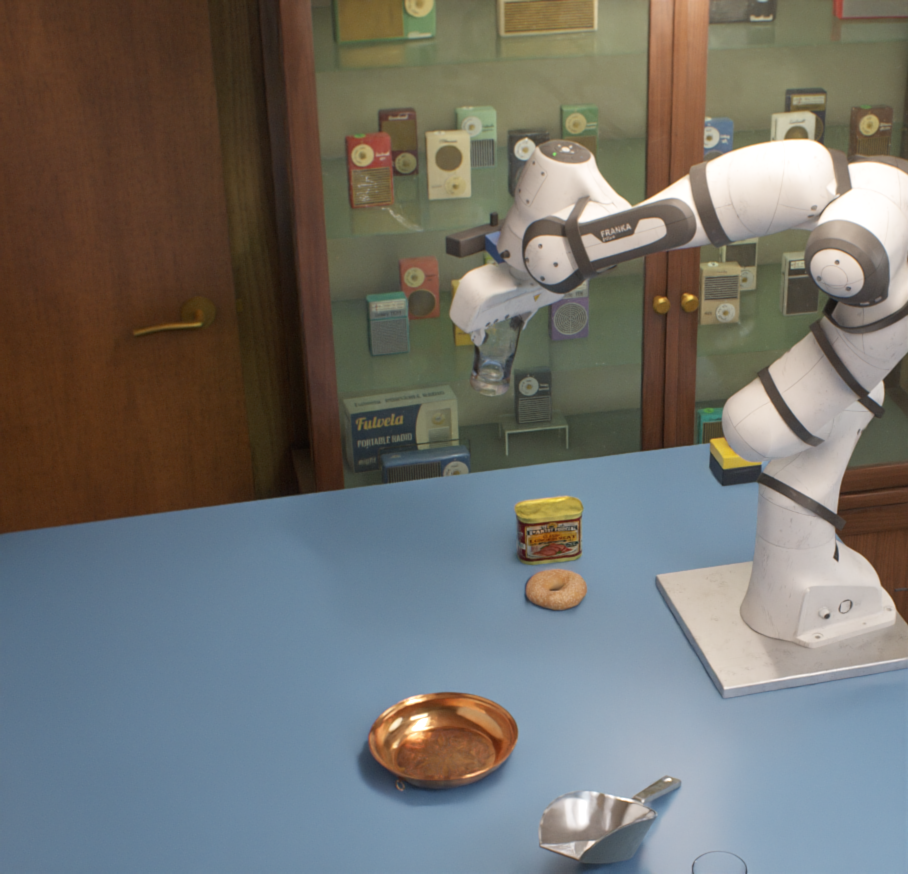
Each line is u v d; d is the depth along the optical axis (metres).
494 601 2.729
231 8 3.081
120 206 3.086
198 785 2.341
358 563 2.808
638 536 2.901
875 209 2.193
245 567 2.789
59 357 3.195
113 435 3.301
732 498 3.013
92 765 2.368
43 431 3.258
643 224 2.286
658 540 2.893
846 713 2.517
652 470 3.086
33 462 3.283
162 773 2.359
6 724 2.436
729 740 2.458
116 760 2.378
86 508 3.360
